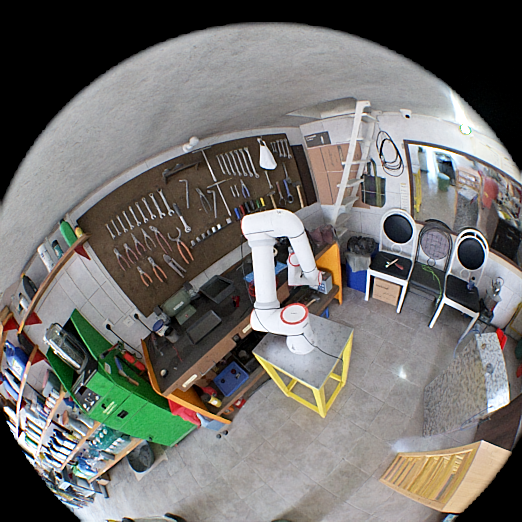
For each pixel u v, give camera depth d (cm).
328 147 137.3
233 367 154.0
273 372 108.6
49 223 36.3
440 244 108.9
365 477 73.7
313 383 69.9
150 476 100.0
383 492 56.5
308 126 128.3
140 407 91.8
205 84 23.9
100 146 25.9
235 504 79.1
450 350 109.6
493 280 74.0
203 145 94.5
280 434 122.9
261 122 98.5
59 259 52.6
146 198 86.5
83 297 78.7
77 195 45.2
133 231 90.0
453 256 103.9
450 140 36.8
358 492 65.7
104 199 65.9
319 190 192.1
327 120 108.9
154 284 114.3
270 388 157.2
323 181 178.1
